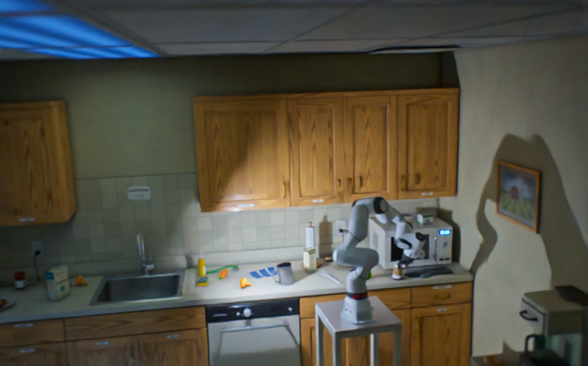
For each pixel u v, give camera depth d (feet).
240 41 7.868
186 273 13.014
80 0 3.436
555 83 9.062
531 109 9.787
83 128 12.460
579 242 8.696
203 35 6.551
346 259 10.023
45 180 11.513
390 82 13.358
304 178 12.359
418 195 12.847
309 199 12.457
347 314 10.207
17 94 12.116
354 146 12.418
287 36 7.139
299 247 13.702
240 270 13.103
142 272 12.951
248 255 13.536
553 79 9.108
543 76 9.376
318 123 12.171
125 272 13.143
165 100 12.624
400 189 12.750
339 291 11.913
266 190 12.268
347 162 12.434
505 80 10.591
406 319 12.328
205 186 12.038
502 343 11.305
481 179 11.785
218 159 11.977
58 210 11.650
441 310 12.418
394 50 10.927
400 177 12.696
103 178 12.701
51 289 11.552
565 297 8.108
